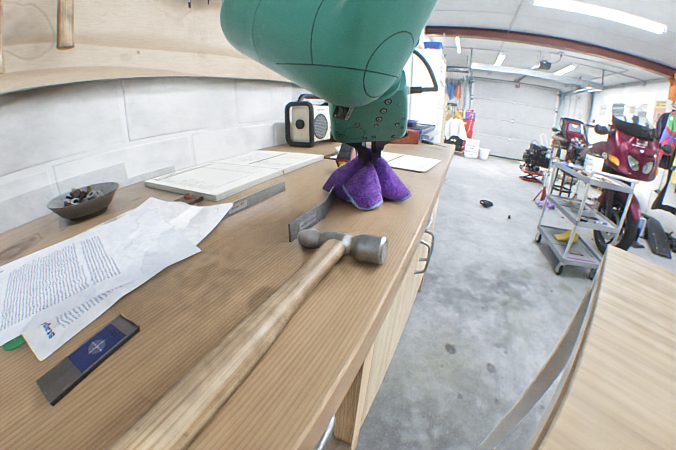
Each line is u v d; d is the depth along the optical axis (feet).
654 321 0.414
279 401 0.454
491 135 22.372
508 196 11.416
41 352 0.422
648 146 4.577
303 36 0.392
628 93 11.063
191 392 0.378
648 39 4.961
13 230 1.036
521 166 18.150
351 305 0.726
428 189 1.752
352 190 1.354
